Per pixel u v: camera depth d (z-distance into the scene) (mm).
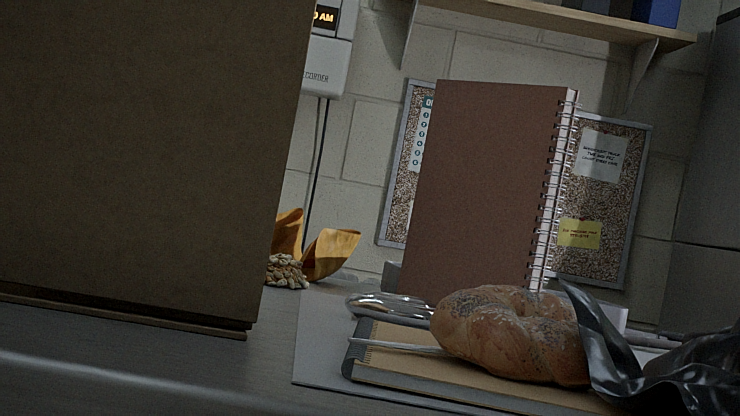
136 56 587
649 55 2814
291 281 972
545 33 2952
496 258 918
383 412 474
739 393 511
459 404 521
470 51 2944
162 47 589
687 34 2747
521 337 562
